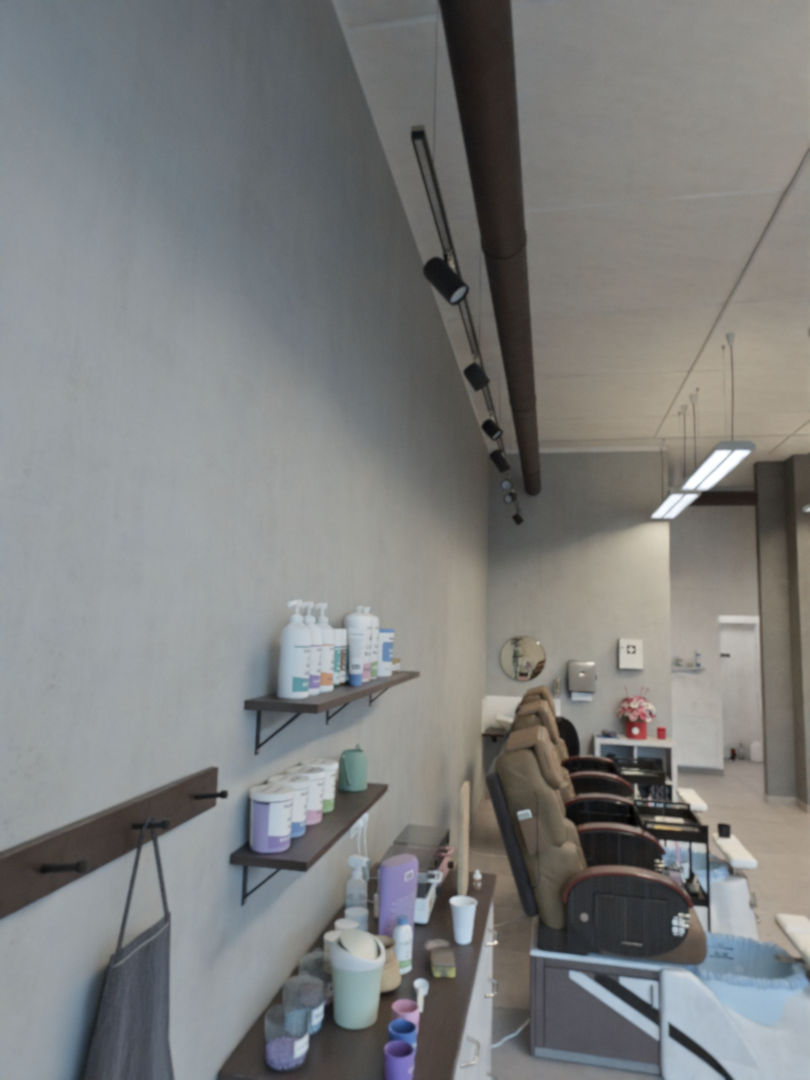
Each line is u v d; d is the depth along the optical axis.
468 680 6.198
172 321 1.334
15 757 0.945
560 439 7.717
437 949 2.030
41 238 0.991
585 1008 3.066
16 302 0.945
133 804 1.178
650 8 2.354
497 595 7.999
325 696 1.785
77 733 1.069
